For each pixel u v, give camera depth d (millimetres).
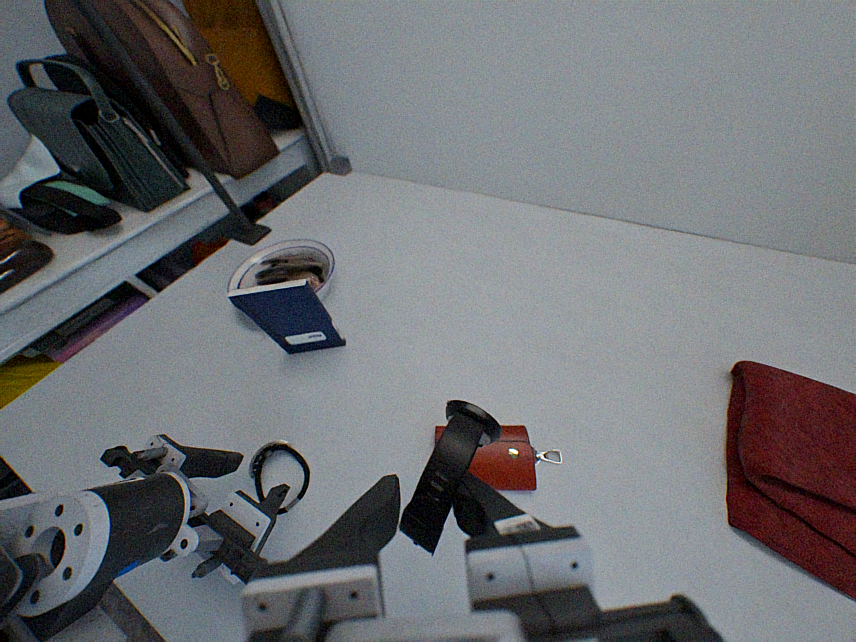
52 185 535
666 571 253
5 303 430
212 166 641
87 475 335
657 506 282
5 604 135
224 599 261
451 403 182
